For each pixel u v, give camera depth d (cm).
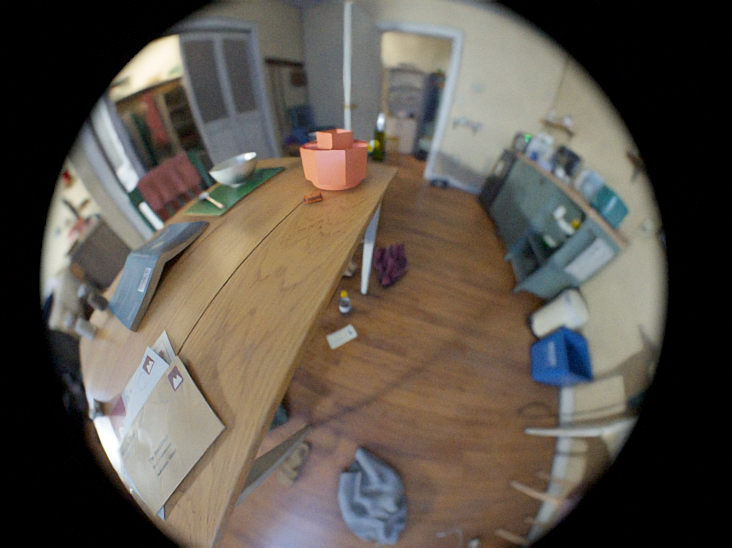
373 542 26.8
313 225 27.2
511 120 108.3
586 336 52.9
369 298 103.5
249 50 63.3
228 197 34.8
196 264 22.3
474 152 166.1
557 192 62.9
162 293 18.8
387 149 314.2
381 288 107.8
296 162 49.5
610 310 36.9
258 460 23.6
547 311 76.1
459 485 42.2
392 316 96.7
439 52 127.3
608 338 34.4
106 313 14.8
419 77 182.3
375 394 72.7
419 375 77.5
